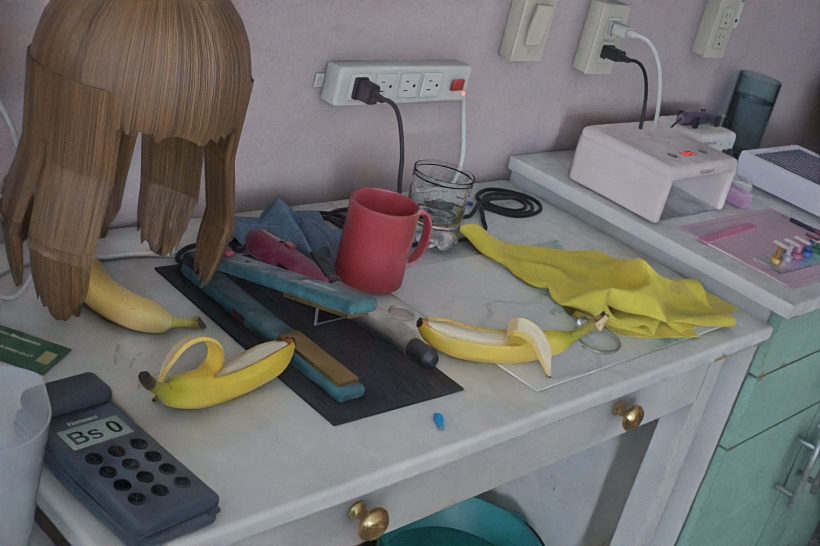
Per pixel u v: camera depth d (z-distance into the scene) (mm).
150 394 988
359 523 1004
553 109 1790
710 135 1898
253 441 961
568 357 1246
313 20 1355
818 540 2446
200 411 983
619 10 1740
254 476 916
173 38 860
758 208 1821
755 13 2114
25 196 917
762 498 1809
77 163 883
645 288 1364
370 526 1001
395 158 1577
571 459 1771
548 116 1789
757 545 1923
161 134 879
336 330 1174
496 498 1896
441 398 1104
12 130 1000
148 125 872
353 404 1049
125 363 1024
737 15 2062
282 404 1026
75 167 885
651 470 1561
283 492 906
